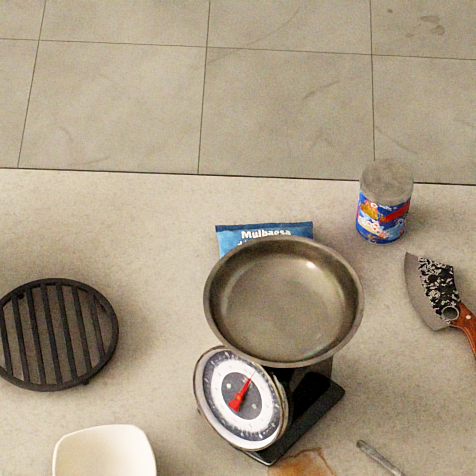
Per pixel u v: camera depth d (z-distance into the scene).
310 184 2.210
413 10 3.531
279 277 1.849
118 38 3.365
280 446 1.925
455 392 2.022
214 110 3.268
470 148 3.290
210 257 2.109
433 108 3.348
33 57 3.301
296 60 3.388
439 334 2.076
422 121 3.321
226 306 1.808
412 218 2.194
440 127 3.316
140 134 3.203
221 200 2.172
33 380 1.955
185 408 1.958
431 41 3.476
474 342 2.056
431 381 2.028
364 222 2.129
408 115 3.327
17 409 1.927
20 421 1.917
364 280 2.116
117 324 2.001
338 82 3.362
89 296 2.023
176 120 3.238
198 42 3.386
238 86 3.319
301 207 2.182
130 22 3.400
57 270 2.065
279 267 1.852
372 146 3.259
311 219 2.171
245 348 1.778
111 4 3.428
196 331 2.032
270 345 1.789
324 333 1.808
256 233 2.101
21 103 3.216
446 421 1.993
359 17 3.496
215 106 3.276
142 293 2.058
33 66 3.285
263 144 3.226
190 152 3.189
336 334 1.803
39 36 3.341
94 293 2.027
